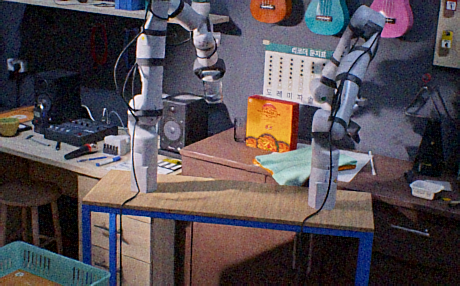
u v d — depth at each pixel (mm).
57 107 3736
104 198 2543
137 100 2548
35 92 3772
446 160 2965
